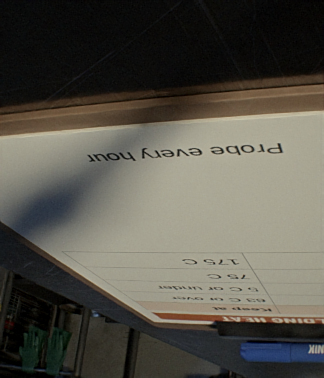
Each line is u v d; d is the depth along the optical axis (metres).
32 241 0.276
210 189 0.195
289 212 0.205
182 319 0.408
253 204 0.202
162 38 0.131
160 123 0.160
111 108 0.158
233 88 0.146
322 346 0.458
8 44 0.139
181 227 0.232
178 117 0.157
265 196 0.195
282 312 0.354
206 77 0.143
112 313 0.442
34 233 0.264
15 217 0.247
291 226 0.217
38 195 0.219
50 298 3.531
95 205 0.221
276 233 0.226
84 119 0.164
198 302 0.352
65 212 0.233
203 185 0.193
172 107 0.153
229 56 0.134
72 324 3.803
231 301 0.340
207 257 0.265
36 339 2.886
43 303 3.769
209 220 0.222
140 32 0.130
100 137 0.170
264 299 0.327
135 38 0.132
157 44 0.134
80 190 0.210
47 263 0.328
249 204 0.203
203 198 0.203
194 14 0.122
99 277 0.324
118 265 0.296
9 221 0.253
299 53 0.130
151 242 0.255
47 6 0.125
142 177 0.193
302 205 0.198
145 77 0.147
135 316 0.442
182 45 0.133
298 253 0.246
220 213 0.214
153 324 0.448
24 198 0.224
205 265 0.277
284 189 0.188
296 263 0.259
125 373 3.471
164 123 0.160
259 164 0.174
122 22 0.128
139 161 0.182
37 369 2.831
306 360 0.462
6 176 0.206
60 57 0.143
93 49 0.138
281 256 0.252
